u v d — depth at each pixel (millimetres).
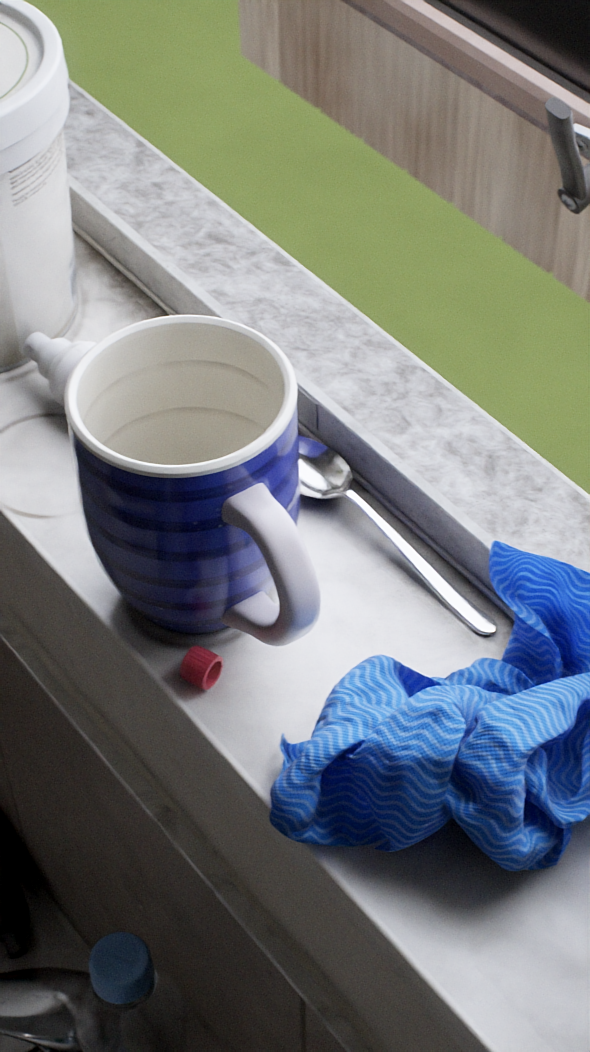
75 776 874
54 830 981
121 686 762
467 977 586
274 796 604
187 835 771
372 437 732
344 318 817
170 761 755
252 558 645
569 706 597
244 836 718
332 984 716
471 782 585
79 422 616
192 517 616
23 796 1007
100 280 850
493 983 584
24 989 936
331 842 617
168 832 772
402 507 731
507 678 633
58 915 1082
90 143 917
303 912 701
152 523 620
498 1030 573
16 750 961
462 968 588
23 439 773
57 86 727
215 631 690
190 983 884
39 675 835
